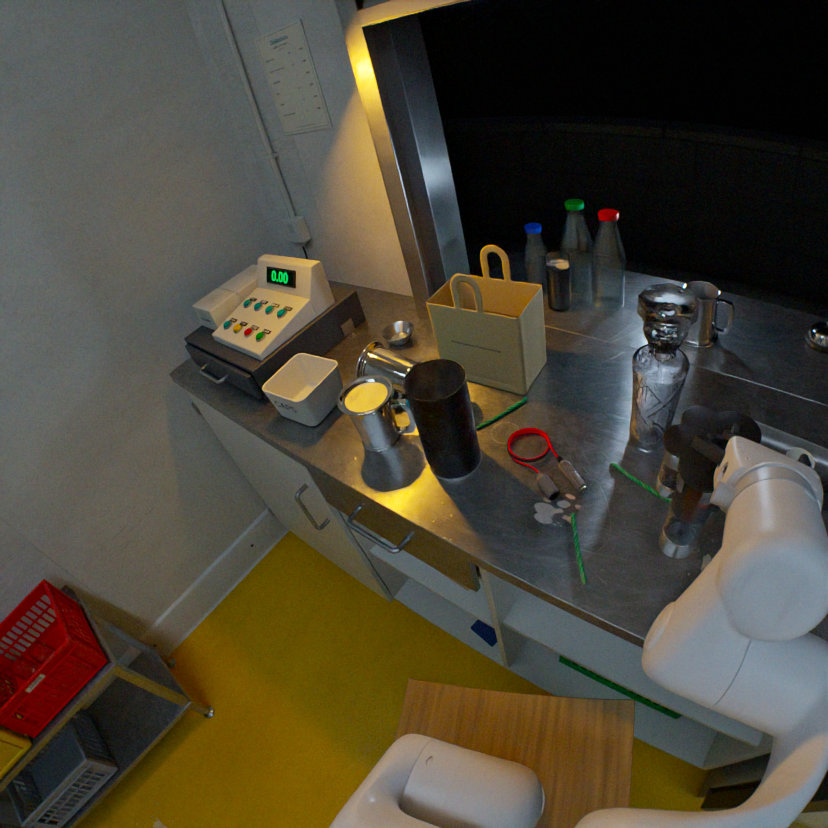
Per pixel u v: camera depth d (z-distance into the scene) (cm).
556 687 121.3
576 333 106.9
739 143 152.8
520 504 76.6
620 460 78.2
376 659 150.9
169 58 105.3
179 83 110.9
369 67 81.3
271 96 113.6
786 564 20.0
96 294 114.4
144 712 130.1
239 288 126.1
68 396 115.4
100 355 120.4
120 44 93.0
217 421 136.8
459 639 139.8
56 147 91.8
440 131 102.4
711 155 165.8
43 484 114.1
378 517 94.5
